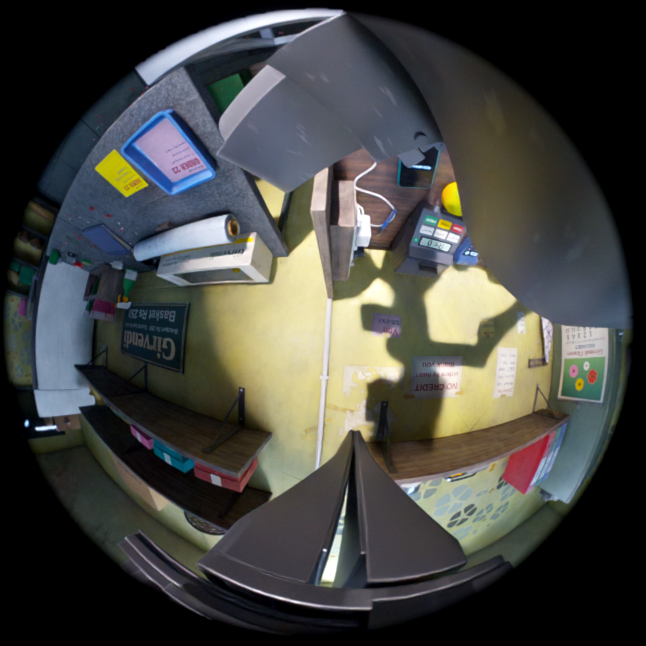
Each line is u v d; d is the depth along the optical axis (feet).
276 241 1.779
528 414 1.458
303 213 2.222
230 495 1.398
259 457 1.864
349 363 1.922
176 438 1.253
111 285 1.961
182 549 1.238
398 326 1.914
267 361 2.010
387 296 1.974
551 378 1.438
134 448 1.572
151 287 2.376
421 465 1.192
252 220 1.414
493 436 1.316
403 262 1.538
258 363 2.017
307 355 1.976
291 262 2.137
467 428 1.646
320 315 2.019
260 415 1.936
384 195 1.171
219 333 2.114
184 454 1.103
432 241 1.318
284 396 1.941
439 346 1.840
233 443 1.484
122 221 1.013
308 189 2.280
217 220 1.210
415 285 1.957
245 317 2.104
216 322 2.137
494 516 1.116
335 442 1.817
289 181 0.197
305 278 2.092
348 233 0.911
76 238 0.833
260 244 1.696
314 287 2.067
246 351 2.049
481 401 1.672
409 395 1.798
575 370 0.874
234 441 1.527
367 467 0.166
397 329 1.911
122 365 2.279
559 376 1.244
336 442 1.815
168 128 0.379
